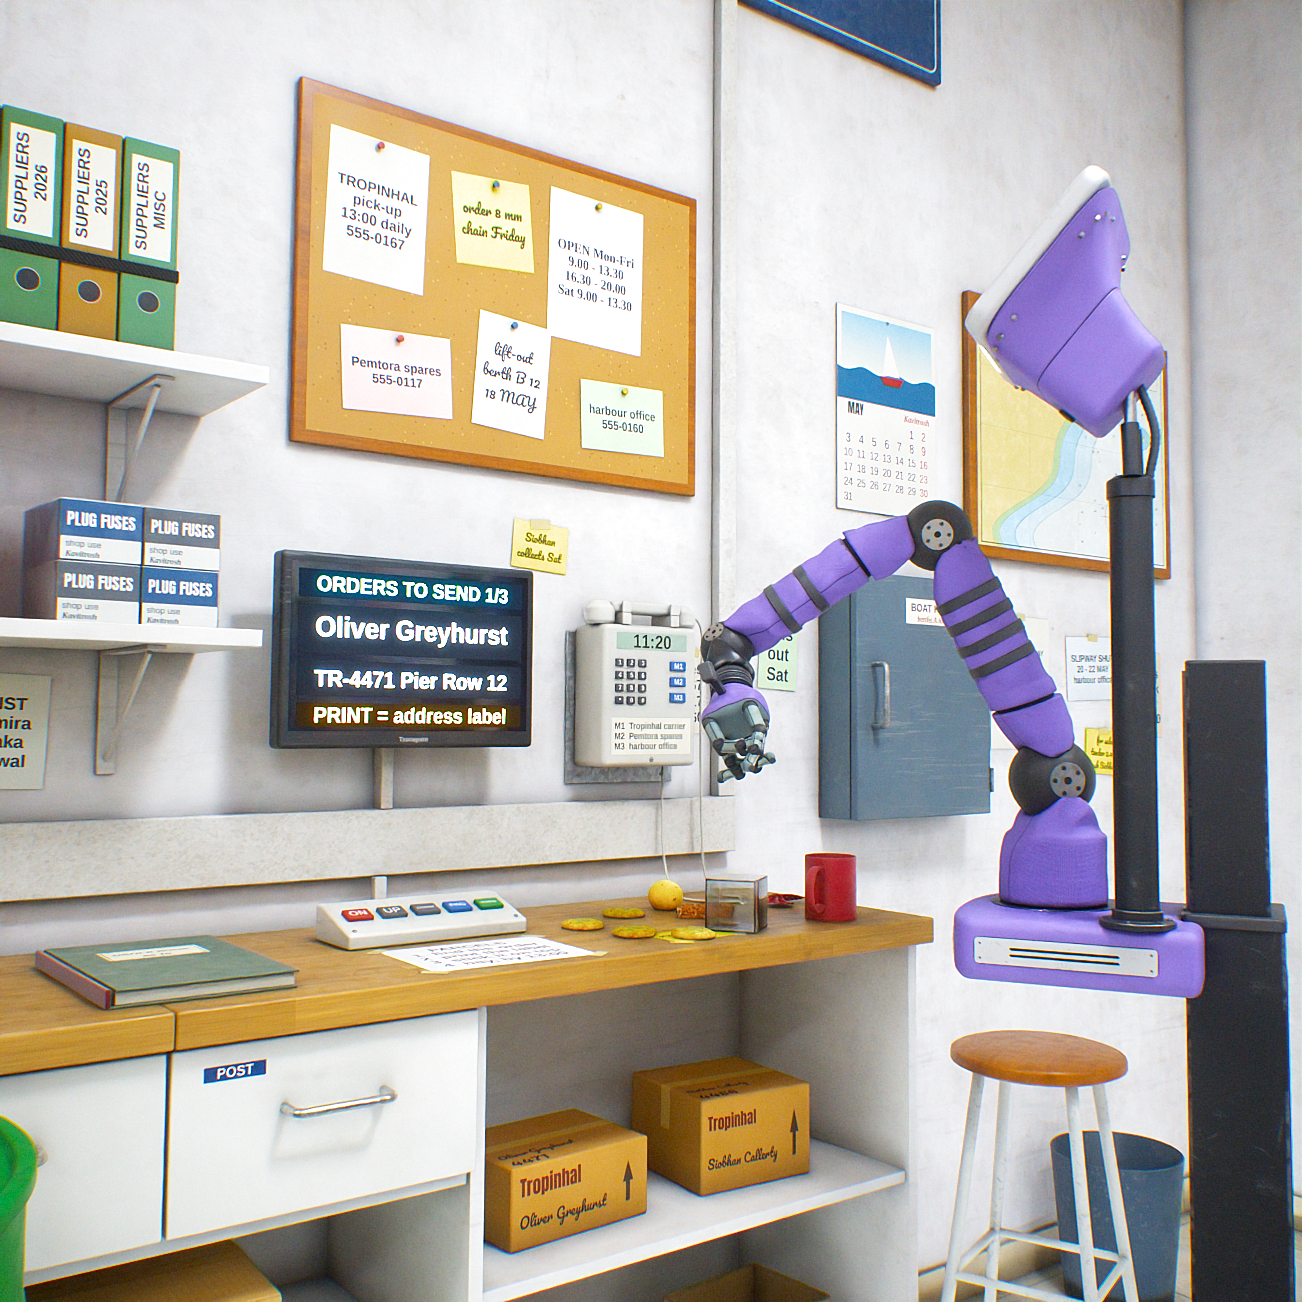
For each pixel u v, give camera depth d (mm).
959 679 2748
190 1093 1423
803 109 2699
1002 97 3098
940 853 2845
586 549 2324
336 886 2015
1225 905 1683
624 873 2341
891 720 2619
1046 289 1620
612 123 2402
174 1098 1413
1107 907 1791
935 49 2927
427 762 2118
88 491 1825
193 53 1942
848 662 2586
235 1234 1472
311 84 2034
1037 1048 2426
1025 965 1669
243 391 1766
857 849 2694
